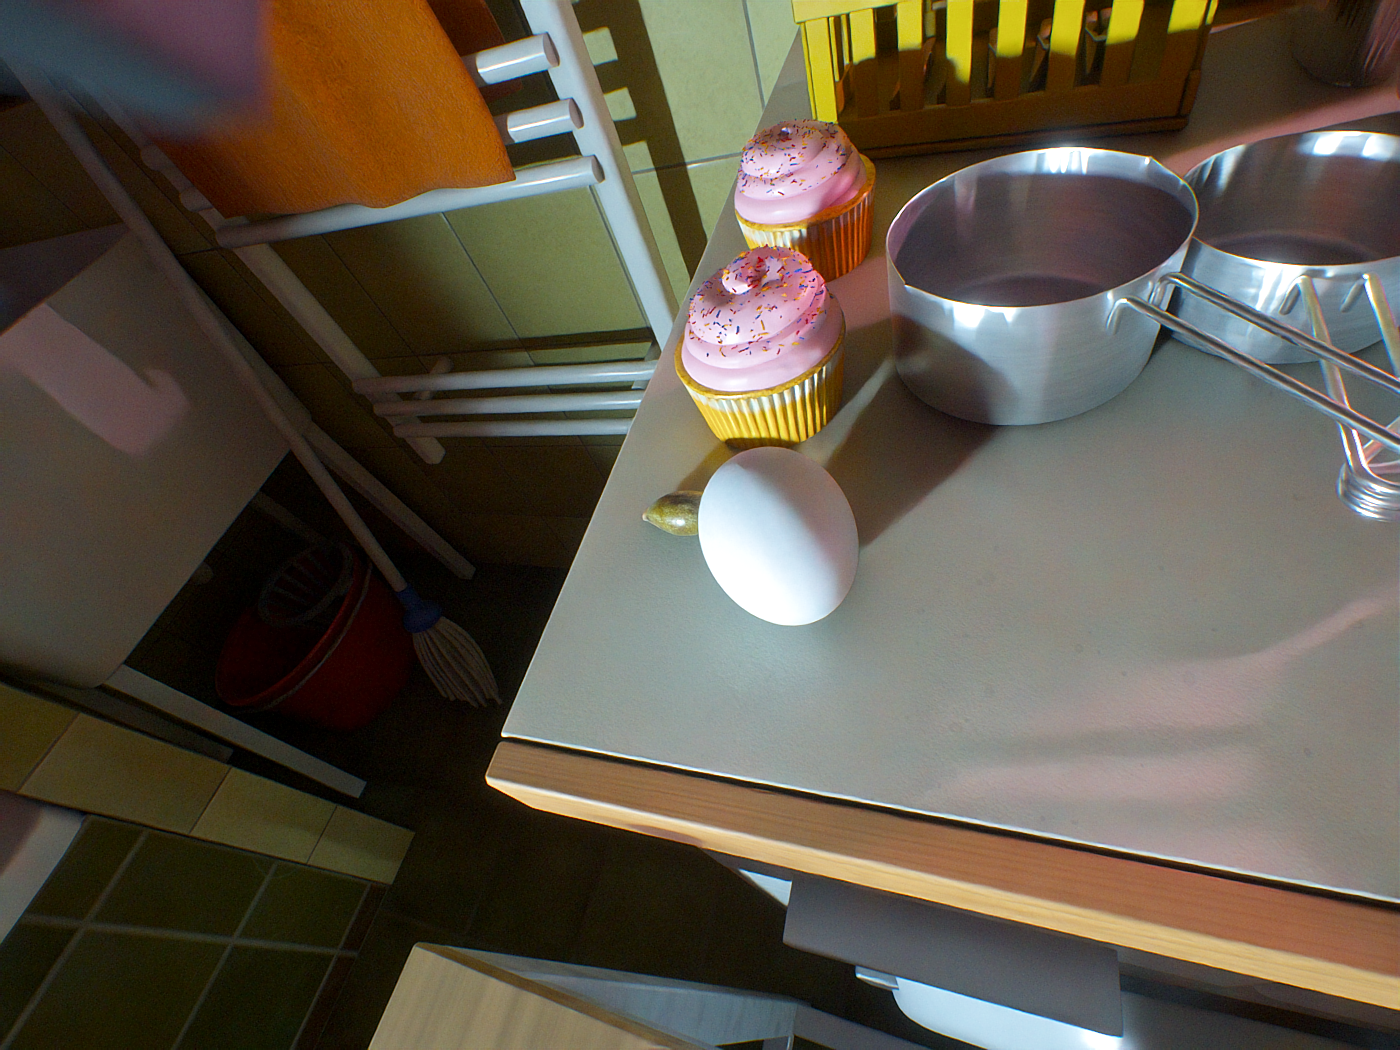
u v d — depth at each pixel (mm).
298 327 983
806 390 214
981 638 174
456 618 1456
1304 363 196
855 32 295
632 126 616
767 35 530
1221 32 318
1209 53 310
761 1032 611
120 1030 764
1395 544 159
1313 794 135
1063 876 139
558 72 501
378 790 1251
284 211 641
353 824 1049
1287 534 168
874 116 320
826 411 230
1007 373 193
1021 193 228
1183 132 280
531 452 1106
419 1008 226
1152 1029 303
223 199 660
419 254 808
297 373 1083
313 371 1068
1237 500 177
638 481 246
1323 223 217
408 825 1190
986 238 242
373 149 556
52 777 692
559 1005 215
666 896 998
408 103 528
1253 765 141
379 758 1293
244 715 1461
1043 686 163
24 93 753
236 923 885
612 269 756
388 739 1314
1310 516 169
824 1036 739
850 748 167
